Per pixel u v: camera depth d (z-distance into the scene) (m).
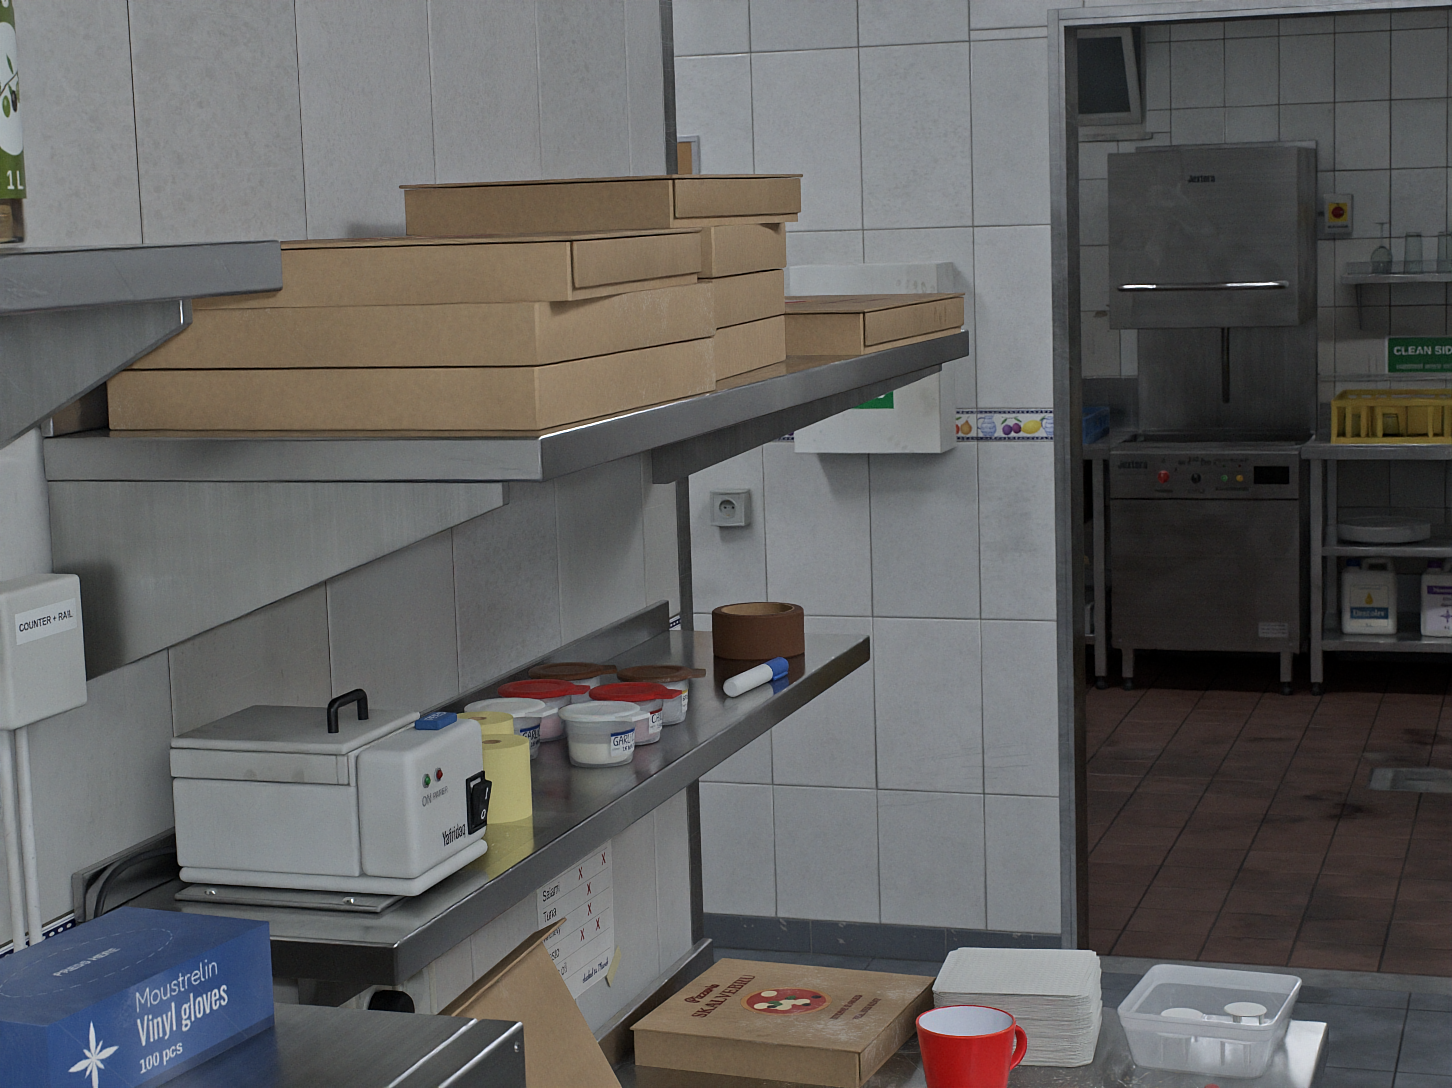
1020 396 5.697
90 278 1.274
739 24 5.785
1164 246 8.828
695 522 5.985
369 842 1.780
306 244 1.688
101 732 1.799
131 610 1.719
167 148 1.875
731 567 5.971
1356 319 9.373
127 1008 1.424
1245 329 9.405
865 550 5.862
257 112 2.003
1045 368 5.670
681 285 1.890
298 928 1.731
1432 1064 5.151
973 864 5.883
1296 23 9.296
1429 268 9.250
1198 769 7.841
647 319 1.814
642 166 2.837
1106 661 9.147
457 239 1.661
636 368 1.798
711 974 2.851
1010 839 5.847
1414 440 8.735
